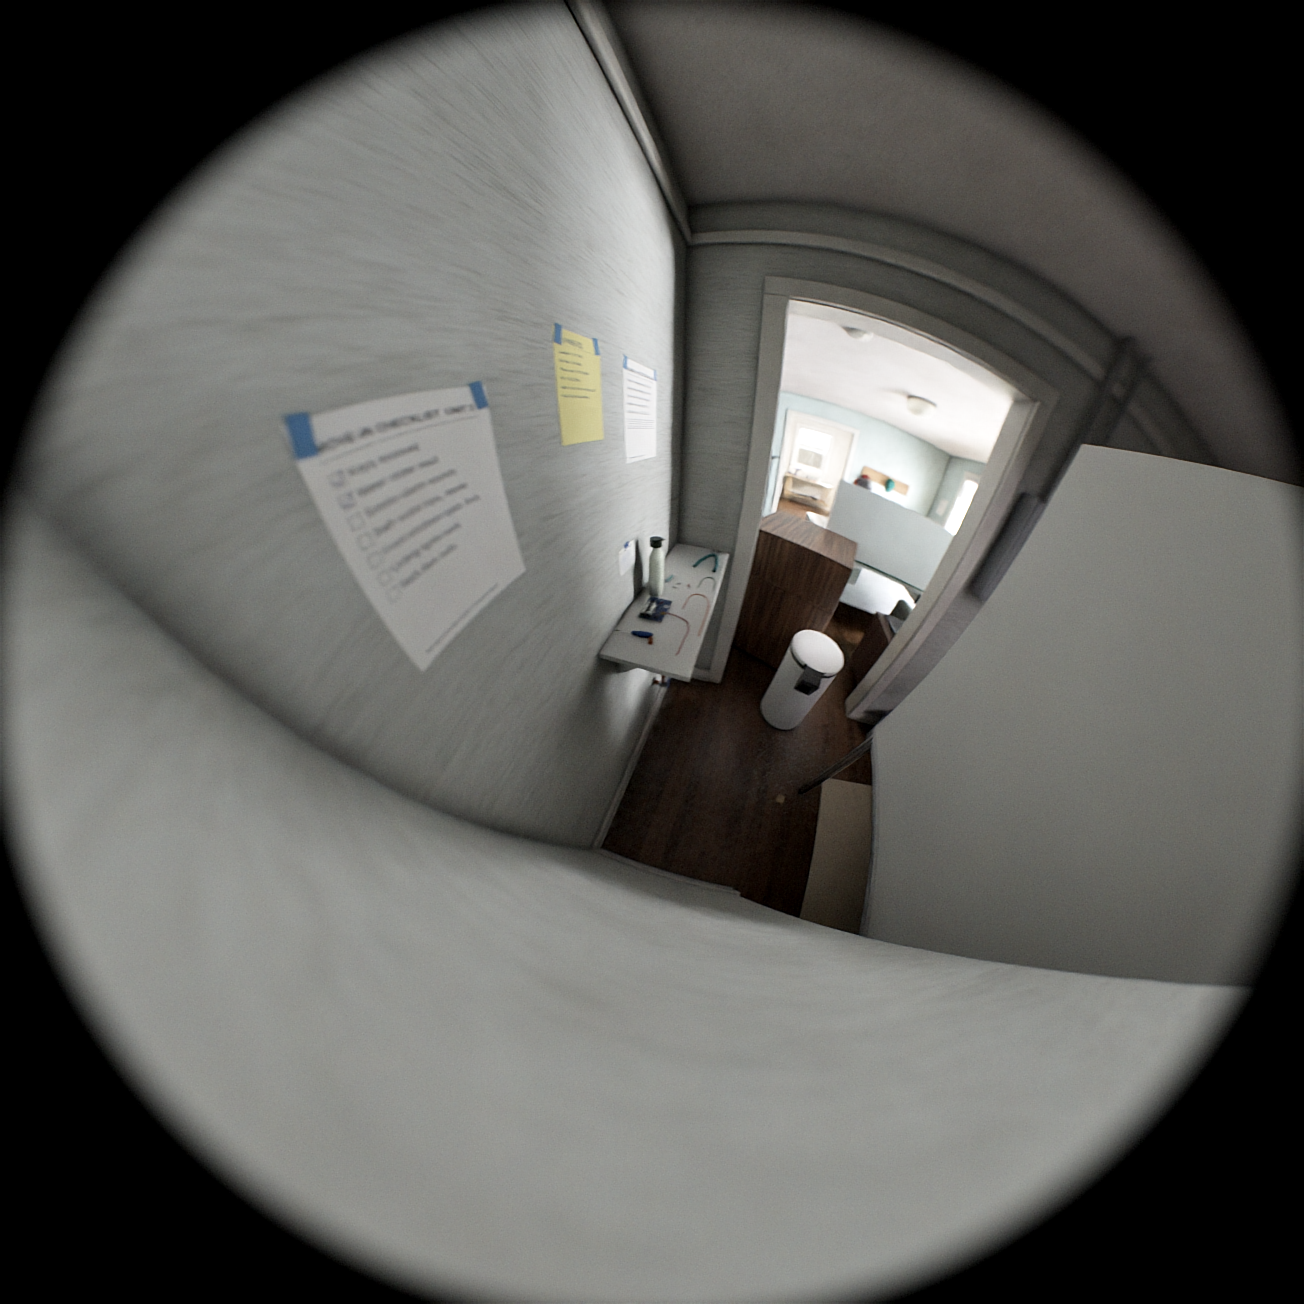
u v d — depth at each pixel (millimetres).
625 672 969
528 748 484
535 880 234
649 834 1181
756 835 1155
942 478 2083
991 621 297
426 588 212
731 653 2005
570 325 181
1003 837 151
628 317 253
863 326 265
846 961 127
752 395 601
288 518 54
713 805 1282
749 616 1766
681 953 153
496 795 397
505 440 226
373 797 134
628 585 782
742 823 1206
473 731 331
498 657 360
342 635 127
